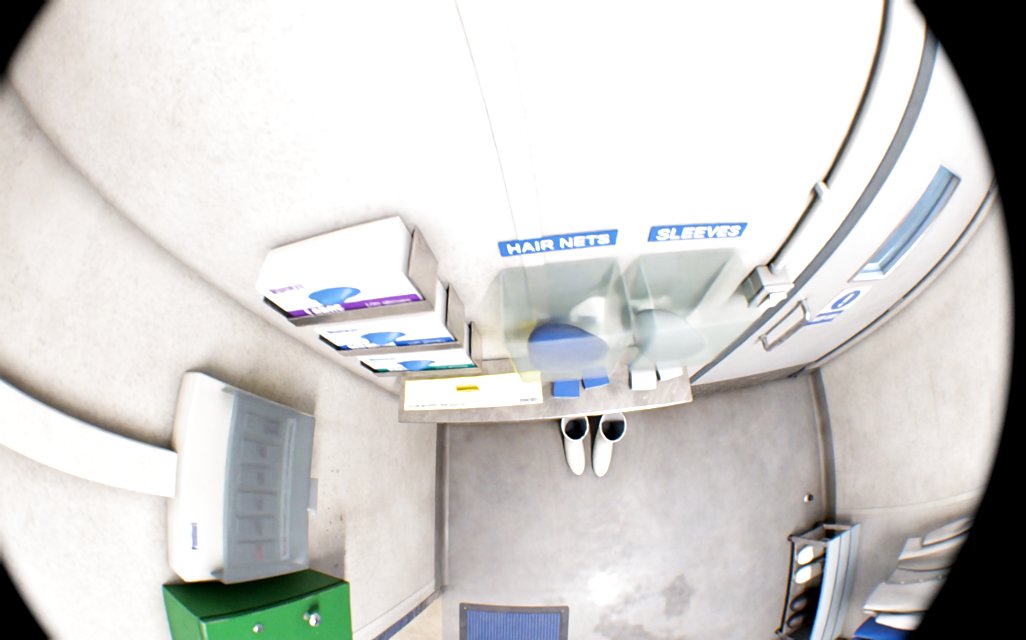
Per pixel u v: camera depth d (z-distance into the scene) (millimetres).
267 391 672
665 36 183
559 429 1705
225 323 571
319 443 827
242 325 620
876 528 489
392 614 935
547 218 413
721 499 1293
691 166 311
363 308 460
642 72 222
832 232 352
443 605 1386
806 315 566
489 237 450
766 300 469
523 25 196
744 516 1201
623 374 801
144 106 184
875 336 794
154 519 302
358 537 896
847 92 140
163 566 274
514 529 1522
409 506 1291
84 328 248
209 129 247
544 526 1495
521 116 279
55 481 131
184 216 359
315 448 806
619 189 359
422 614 1374
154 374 385
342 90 245
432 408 879
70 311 221
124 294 333
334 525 801
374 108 267
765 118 225
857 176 232
